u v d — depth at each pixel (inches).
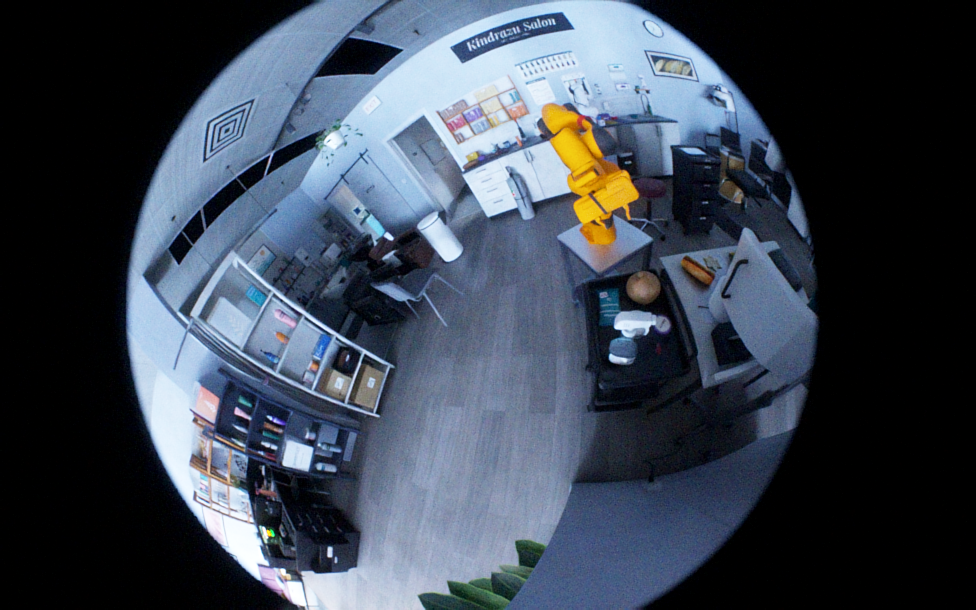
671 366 14.81
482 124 83.69
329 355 71.14
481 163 90.24
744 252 5.65
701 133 35.51
